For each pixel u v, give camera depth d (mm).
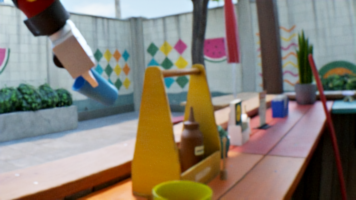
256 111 1557
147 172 660
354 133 1579
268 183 634
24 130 5952
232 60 4211
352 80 4603
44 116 6279
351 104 1460
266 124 1262
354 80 4587
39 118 6198
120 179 809
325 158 1716
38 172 744
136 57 9337
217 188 660
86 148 4964
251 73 6715
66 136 6006
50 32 676
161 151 638
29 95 6100
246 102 1782
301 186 1823
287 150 859
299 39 1834
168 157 624
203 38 6215
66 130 6610
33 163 4212
